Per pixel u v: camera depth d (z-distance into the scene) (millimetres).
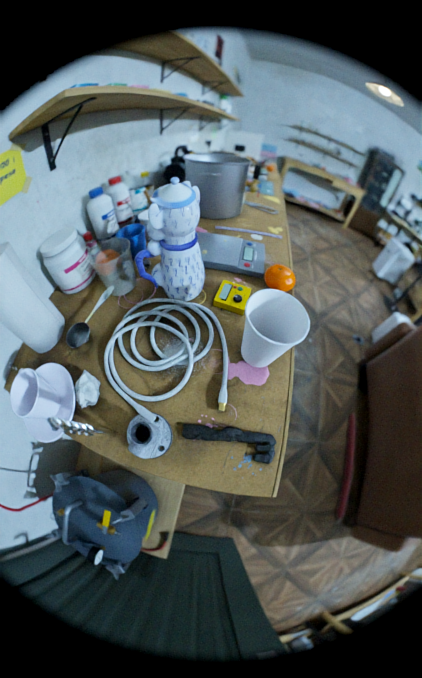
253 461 257
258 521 806
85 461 530
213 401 297
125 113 255
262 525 792
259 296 265
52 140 138
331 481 917
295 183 2504
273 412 294
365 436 1056
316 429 1084
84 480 310
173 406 288
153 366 307
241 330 360
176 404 290
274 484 241
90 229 442
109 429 260
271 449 258
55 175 222
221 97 580
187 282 333
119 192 397
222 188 452
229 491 234
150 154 519
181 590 274
